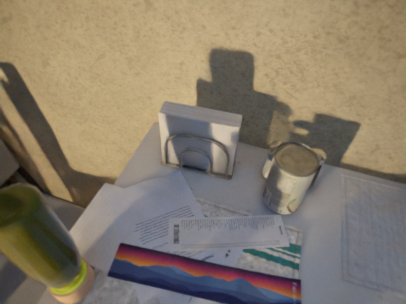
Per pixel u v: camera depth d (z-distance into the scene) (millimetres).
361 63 490
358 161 630
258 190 579
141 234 498
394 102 518
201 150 565
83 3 570
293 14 471
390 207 565
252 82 577
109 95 720
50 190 1191
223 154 558
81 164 979
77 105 781
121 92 701
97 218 519
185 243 491
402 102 514
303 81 544
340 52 488
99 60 655
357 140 595
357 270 478
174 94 657
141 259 469
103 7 563
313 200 569
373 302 446
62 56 679
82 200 1163
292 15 472
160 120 535
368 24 448
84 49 646
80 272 412
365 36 461
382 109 534
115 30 590
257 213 544
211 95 628
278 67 540
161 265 464
